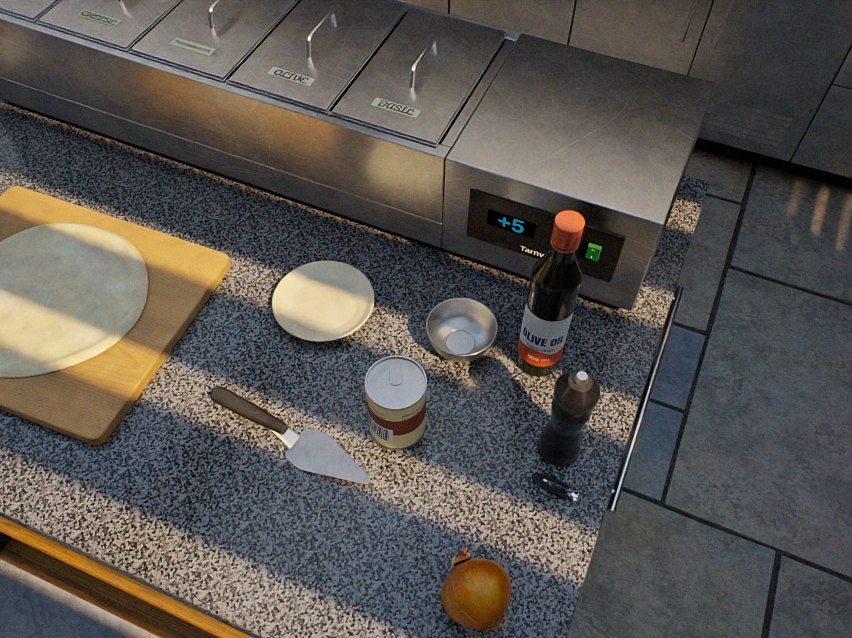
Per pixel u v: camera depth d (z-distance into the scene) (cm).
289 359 110.0
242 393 106.6
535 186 102.0
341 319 113.5
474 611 83.7
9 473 99.6
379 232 124.4
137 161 133.4
